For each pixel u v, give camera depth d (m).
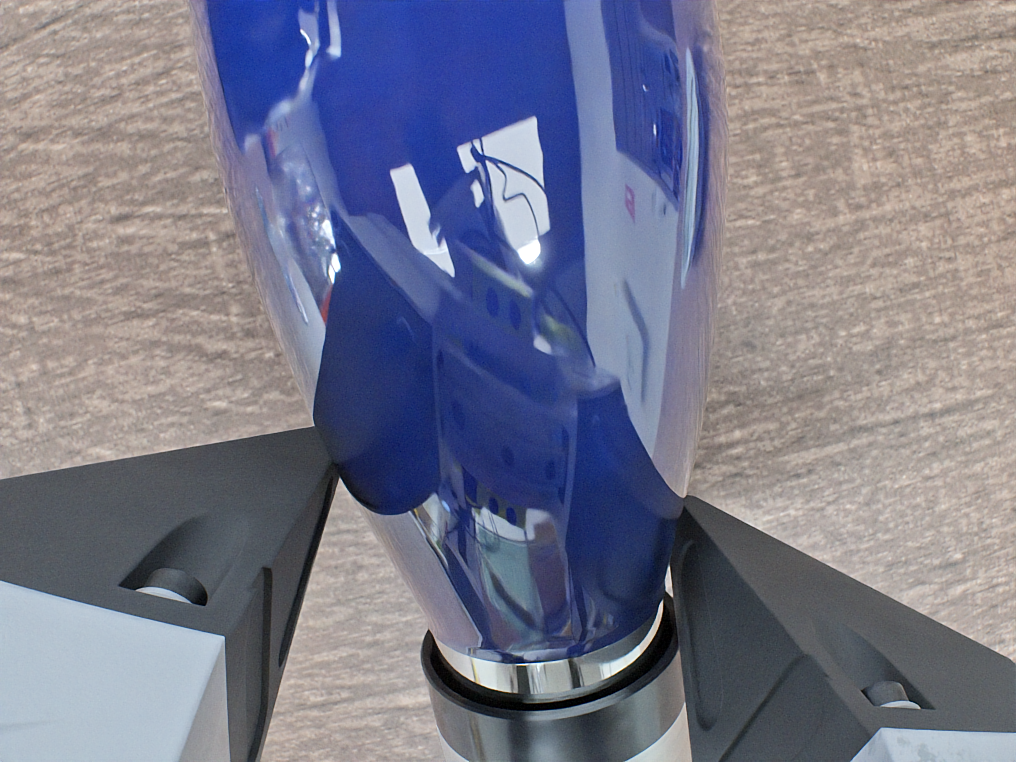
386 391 0.077
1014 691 0.071
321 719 0.142
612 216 0.071
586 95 0.066
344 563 0.138
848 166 0.131
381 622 0.140
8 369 0.129
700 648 0.099
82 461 0.133
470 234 0.068
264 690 0.077
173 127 0.124
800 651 0.073
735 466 0.138
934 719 0.062
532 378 0.075
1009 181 0.132
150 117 0.124
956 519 0.142
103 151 0.124
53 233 0.126
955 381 0.138
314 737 0.143
